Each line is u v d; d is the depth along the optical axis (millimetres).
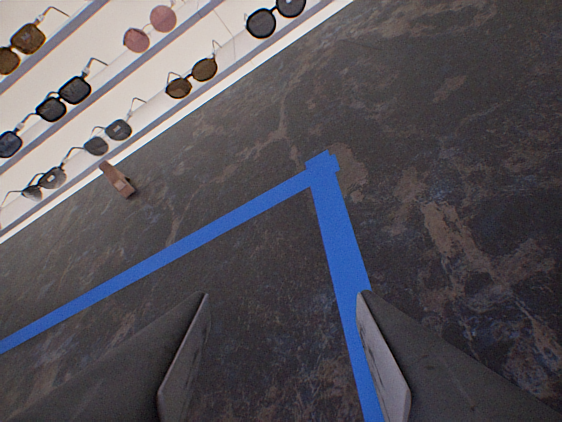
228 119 643
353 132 439
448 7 486
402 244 315
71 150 1051
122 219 635
